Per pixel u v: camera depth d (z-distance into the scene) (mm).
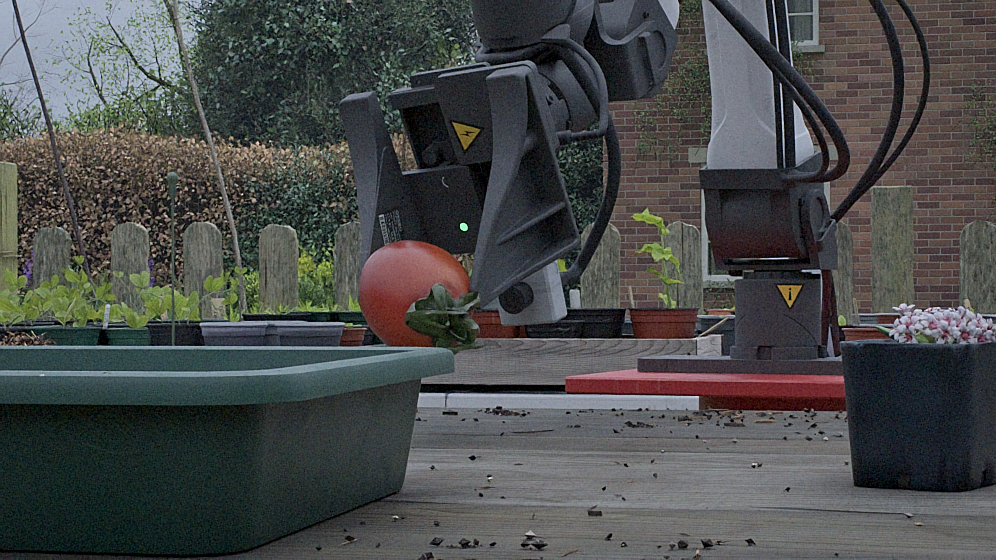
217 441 549
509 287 974
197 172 21069
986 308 3416
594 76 1097
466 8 30700
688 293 3528
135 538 555
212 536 554
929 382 719
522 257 988
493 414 1168
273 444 571
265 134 28120
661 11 1158
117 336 2785
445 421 1116
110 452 553
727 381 1281
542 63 1074
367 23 28183
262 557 555
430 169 1035
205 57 30114
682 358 1393
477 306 941
